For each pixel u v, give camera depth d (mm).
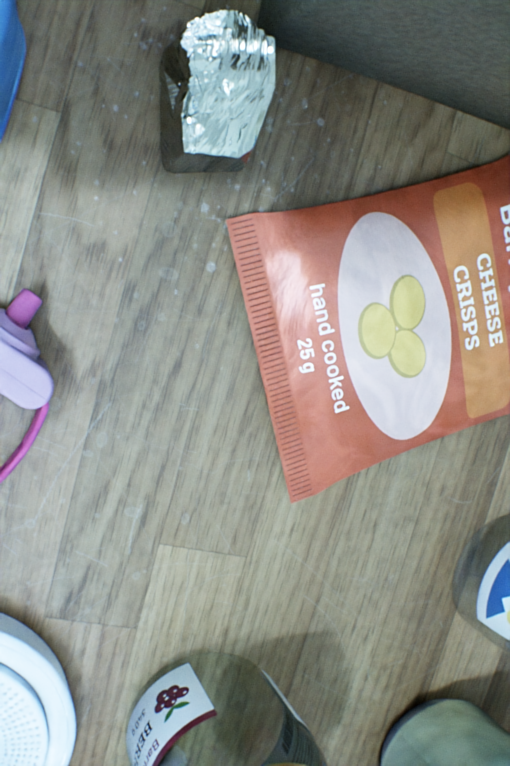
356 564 359
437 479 367
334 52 292
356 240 315
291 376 322
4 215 277
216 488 327
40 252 284
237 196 307
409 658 382
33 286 286
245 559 338
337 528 352
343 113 316
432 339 333
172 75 273
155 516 320
